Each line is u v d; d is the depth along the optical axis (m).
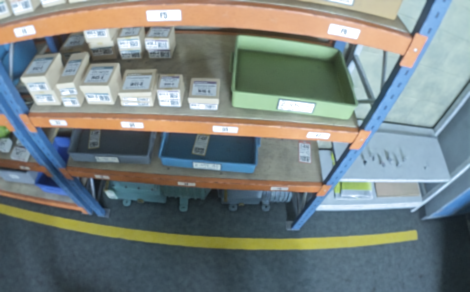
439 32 1.015
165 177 1.199
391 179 1.375
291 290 1.518
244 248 1.655
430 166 1.439
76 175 1.214
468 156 1.318
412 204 1.705
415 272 1.560
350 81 0.913
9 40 0.553
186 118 0.871
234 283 1.531
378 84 1.366
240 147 1.300
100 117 0.856
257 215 1.779
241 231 1.714
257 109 0.907
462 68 1.166
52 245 1.527
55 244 1.534
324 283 1.543
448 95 1.360
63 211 1.670
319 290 1.518
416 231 1.737
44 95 0.832
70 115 0.854
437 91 1.348
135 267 1.532
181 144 1.289
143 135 1.303
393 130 1.568
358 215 1.804
